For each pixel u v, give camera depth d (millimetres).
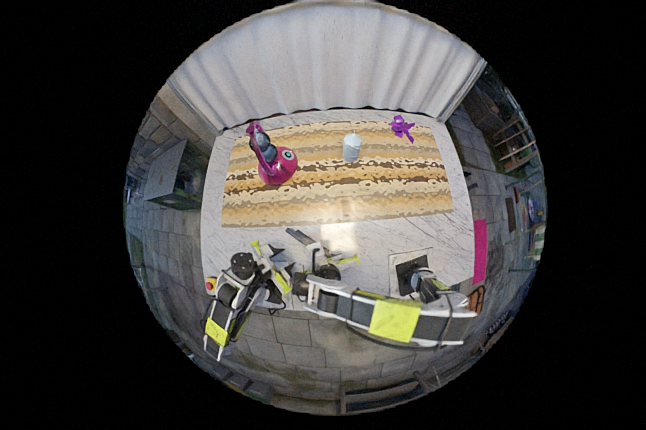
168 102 372
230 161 678
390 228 609
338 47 364
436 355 1060
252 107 632
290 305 538
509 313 896
